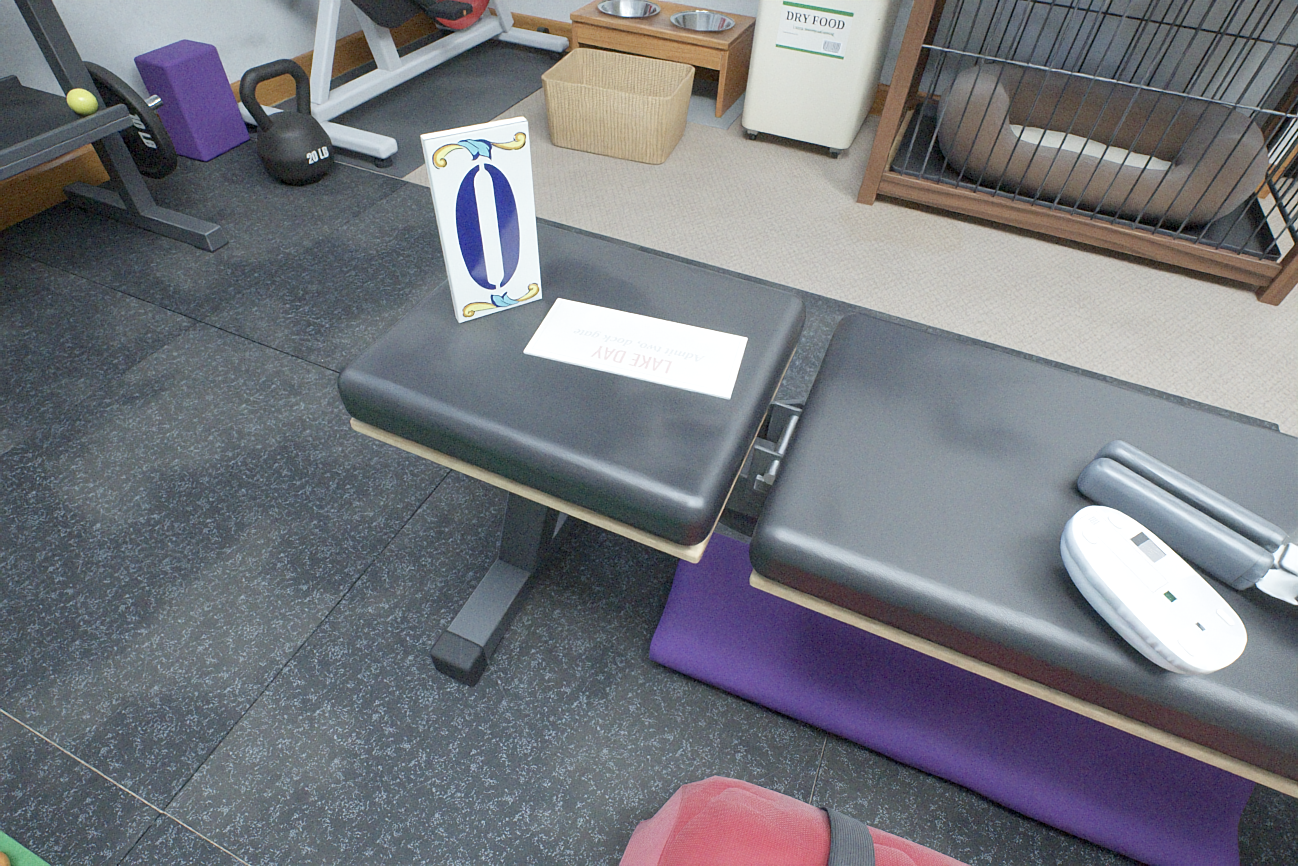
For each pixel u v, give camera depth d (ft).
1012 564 1.370
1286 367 4.228
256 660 2.623
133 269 4.332
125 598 2.773
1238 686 1.211
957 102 5.164
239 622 2.727
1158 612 1.190
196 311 4.069
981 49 5.910
